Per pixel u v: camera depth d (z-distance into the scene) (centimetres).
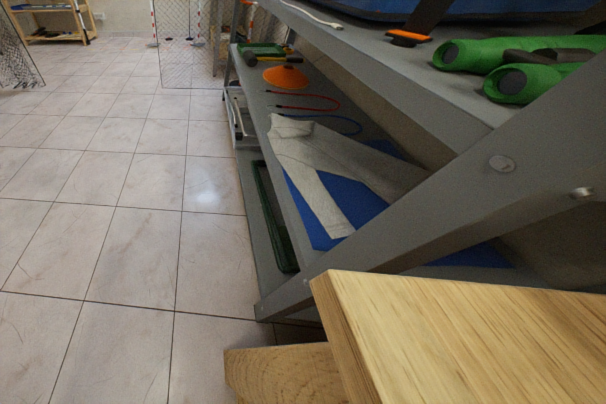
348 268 24.8
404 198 18.4
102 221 82.8
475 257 34.7
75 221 83.1
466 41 17.7
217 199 89.1
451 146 15.4
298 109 69.8
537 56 15.2
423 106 17.4
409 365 8.0
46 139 122.5
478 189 13.6
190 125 129.4
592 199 11.3
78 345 56.1
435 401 7.3
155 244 75.6
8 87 176.2
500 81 15.2
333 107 70.2
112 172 102.0
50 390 50.2
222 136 120.7
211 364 52.8
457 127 15.1
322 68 94.6
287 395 18.5
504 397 7.3
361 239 23.0
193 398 48.8
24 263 71.8
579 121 10.1
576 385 7.5
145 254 73.1
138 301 63.0
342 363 9.3
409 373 7.8
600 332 8.5
